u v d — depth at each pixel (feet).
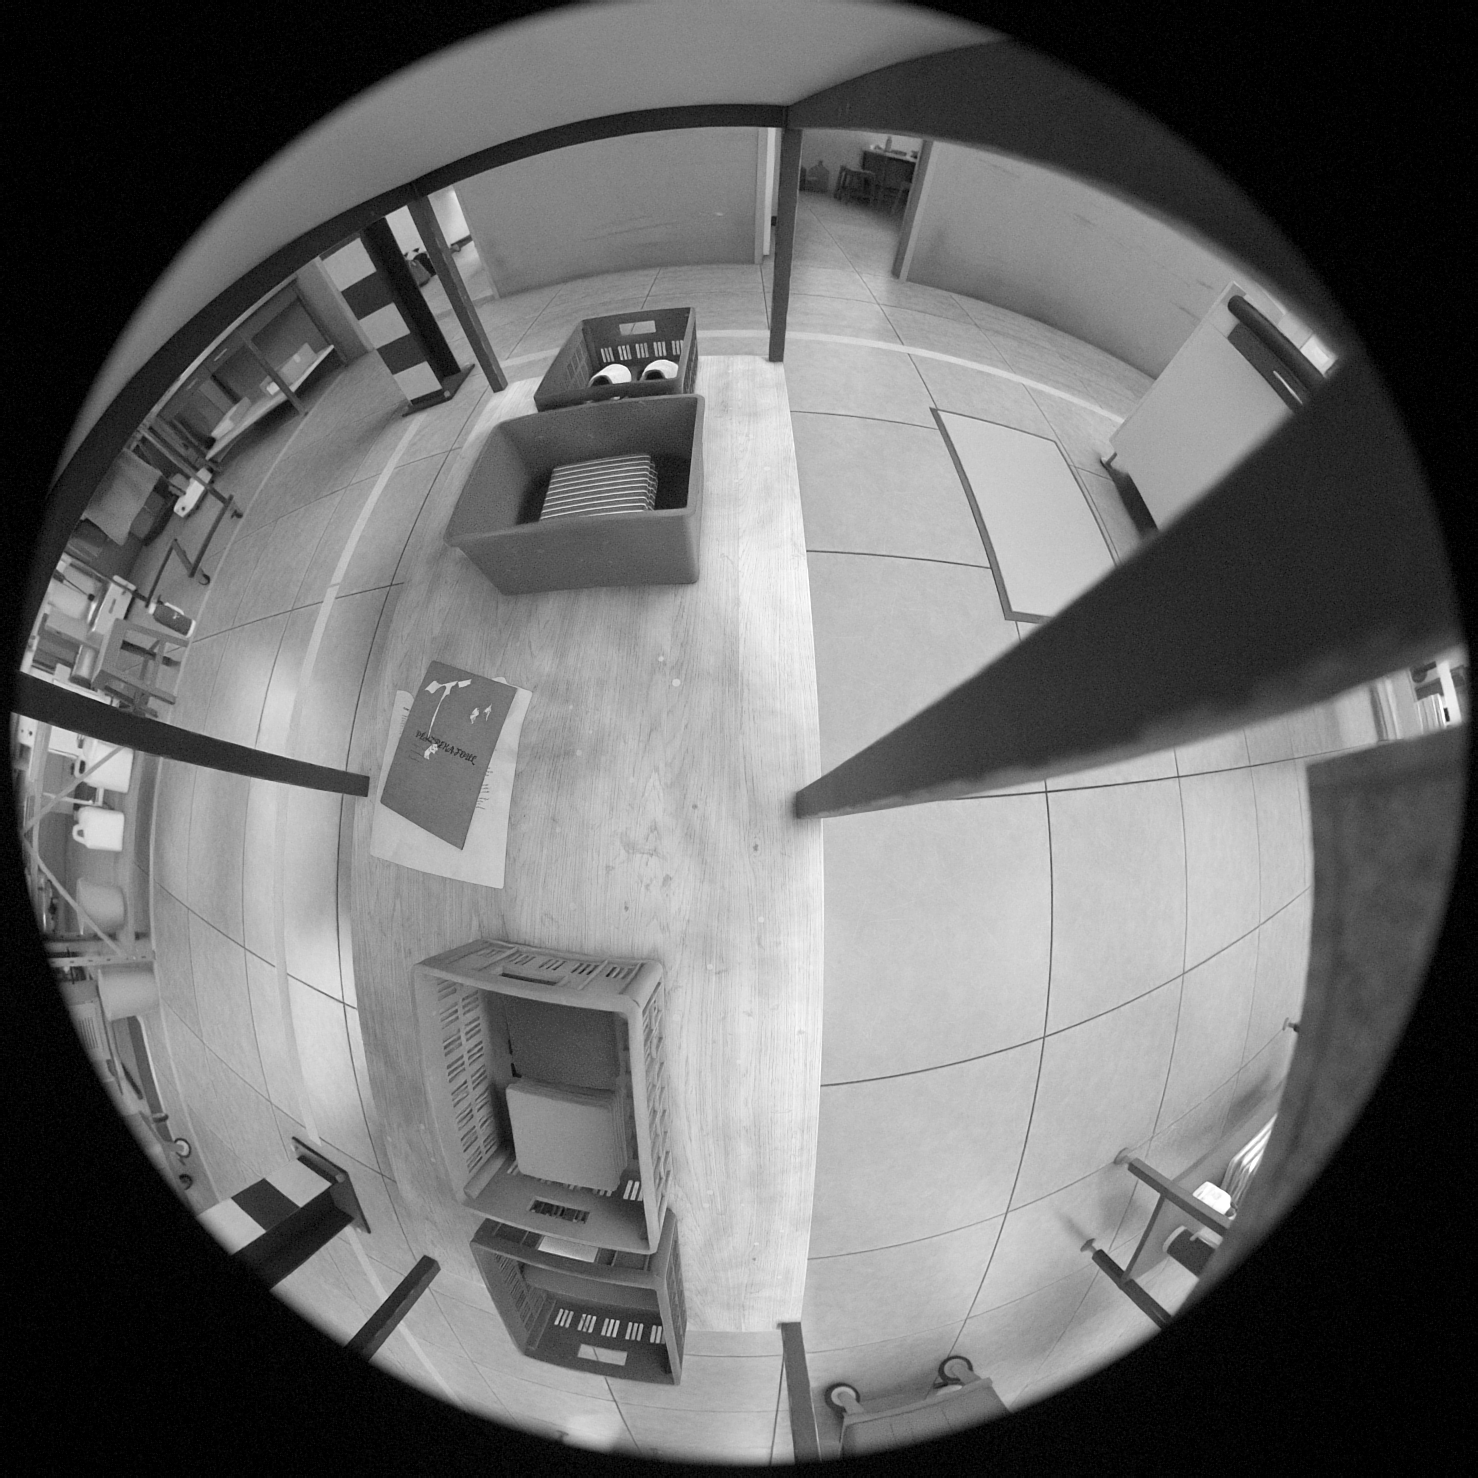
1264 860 2.341
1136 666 0.201
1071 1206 1.533
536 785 1.890
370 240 1.626
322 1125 1.634
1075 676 0.264
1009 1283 1.267
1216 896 2.298
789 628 2.107
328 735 2.667
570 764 1.919
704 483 2.373
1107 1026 2.084
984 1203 1.691
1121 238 2.483
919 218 3.689
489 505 1.900
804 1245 1.209
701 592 2.159
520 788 1.884
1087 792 2.600
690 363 2.301
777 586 2.172
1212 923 2.230
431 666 2.036
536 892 1.758
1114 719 0.223
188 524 3.988
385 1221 1.364
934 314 4.590
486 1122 1.255
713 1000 1.647
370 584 3.067
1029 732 0.327
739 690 2.019
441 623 2.126
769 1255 1.186
